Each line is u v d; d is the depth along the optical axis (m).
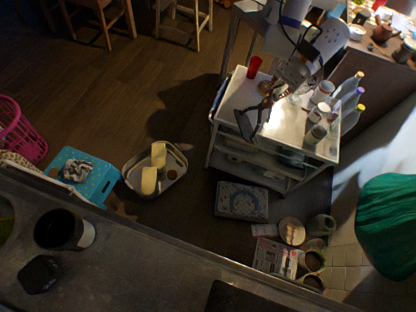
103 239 0.544
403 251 0.648
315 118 1.030
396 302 0.796
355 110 0.882
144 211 1.387
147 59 2.033
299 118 1.076
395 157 1.074
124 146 1.585
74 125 1.618
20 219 0.544
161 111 1.769
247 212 1.328
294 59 0.713
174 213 1.403
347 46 1.023
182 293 0.510
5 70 1.790
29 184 0.580
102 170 1.242
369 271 0.979
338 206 1.399
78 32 2.107
